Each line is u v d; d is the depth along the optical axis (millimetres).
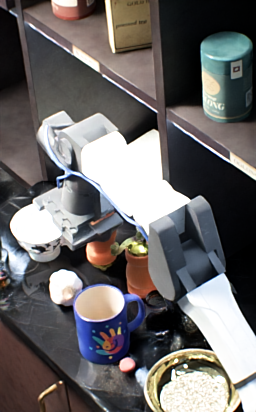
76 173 1798
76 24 1977
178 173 1889
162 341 1960
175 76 1771
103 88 2240
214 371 1897
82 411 1990
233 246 2086
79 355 1950
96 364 1933
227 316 1667
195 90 1815
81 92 2208
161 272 1675
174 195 1680
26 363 2109
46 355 1960
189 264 1674
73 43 1936
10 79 2597
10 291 2071
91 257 2049
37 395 2144
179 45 1743
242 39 1712
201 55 1710
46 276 2092
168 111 1791
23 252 2142
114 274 2083
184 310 1700
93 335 1888
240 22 1803
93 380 1909
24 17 2029
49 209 1916
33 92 2136
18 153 2429
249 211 2064
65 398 2028
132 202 1707
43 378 2072
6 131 2486
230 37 1718
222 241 2058
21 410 2265
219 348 1678
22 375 2159
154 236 1642
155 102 1809
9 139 2465
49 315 2022
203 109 1780
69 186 1864
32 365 2087
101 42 1932
